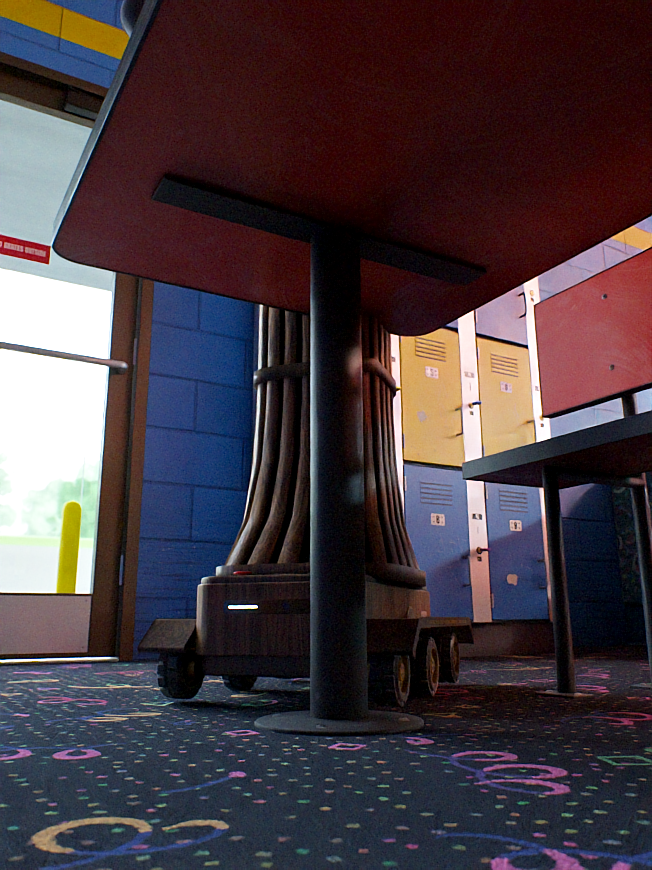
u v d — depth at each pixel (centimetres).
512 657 257.1
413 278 127.9
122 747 78.6
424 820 49.6
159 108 85.2
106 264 122.4
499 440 291.4
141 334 274.2
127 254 119.1
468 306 139.5
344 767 67.5
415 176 98.5
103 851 43.2
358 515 100.4
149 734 87.5
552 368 169.5
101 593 250.6
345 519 99.1
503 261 122.0
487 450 287.0
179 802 54.8
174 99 83.8
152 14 71.9
